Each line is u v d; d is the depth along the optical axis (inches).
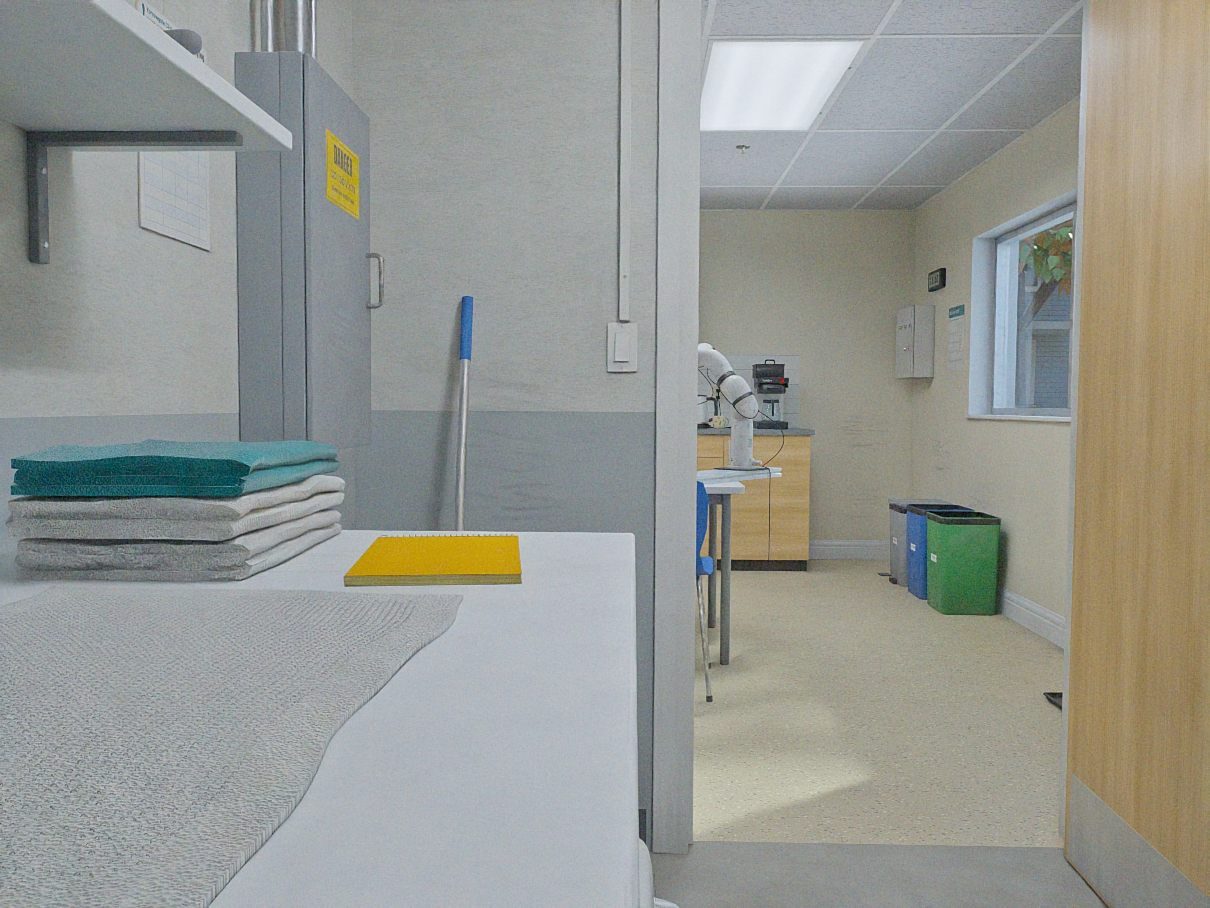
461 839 13.94
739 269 264.94
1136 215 77.75
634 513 90.46
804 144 196.73
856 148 200.14
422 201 89.58
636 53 88.35
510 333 89.95
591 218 89.21
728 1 127.52
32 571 33.96
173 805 14.70
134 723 18.43
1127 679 78.57
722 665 157.62
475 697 20.67
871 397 265.63
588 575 35.45
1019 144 192.52
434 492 90.90
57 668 22.19
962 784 108.63
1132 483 78.02
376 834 14.09
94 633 25.55
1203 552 67.62
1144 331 76.28
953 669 156.01
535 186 89.21
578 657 23.98
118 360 49.05
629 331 89.41
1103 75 83.90
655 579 90.27
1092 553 85.23
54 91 36.10
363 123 75.39
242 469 33.83
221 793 15.08
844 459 266.69
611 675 22.41
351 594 30.63
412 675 22.32
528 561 38.51
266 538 35.84
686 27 87.65
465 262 89.75
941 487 239.63
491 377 90.21
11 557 38.77
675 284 88.84
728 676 151.26
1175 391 71.54
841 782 109.01
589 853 13.53
